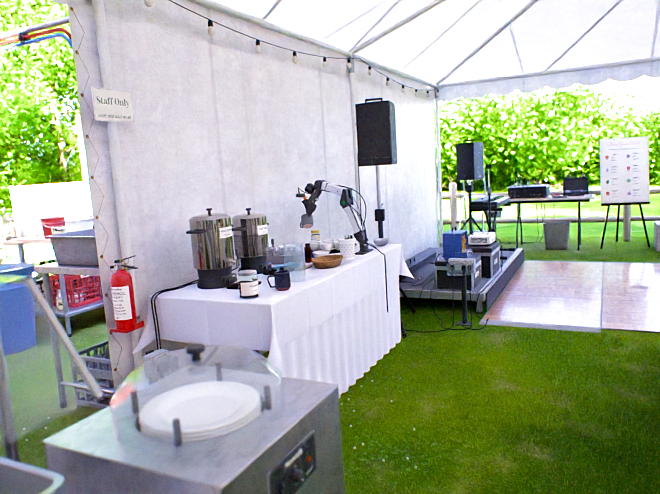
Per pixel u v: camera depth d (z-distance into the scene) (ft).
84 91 8.860
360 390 11.025
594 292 17.490
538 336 13.746
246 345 8.779
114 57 9.378
